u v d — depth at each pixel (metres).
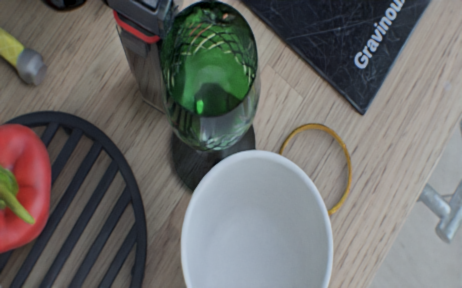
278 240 0.599
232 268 0.593
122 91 0.639
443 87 0.640
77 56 0.647
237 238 0.599
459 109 0.635
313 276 0.561
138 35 0.513
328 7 0.652
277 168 0.545
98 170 0.622
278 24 0.648
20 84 0.641
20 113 0.634
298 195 0.557
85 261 0.585
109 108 0.635
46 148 0.612
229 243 0.598
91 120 0.633
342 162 0.623
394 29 0.647
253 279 0.591
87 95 0.638
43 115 0.615
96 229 0.609
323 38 0.645
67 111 0.635
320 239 0.543
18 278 0.581
